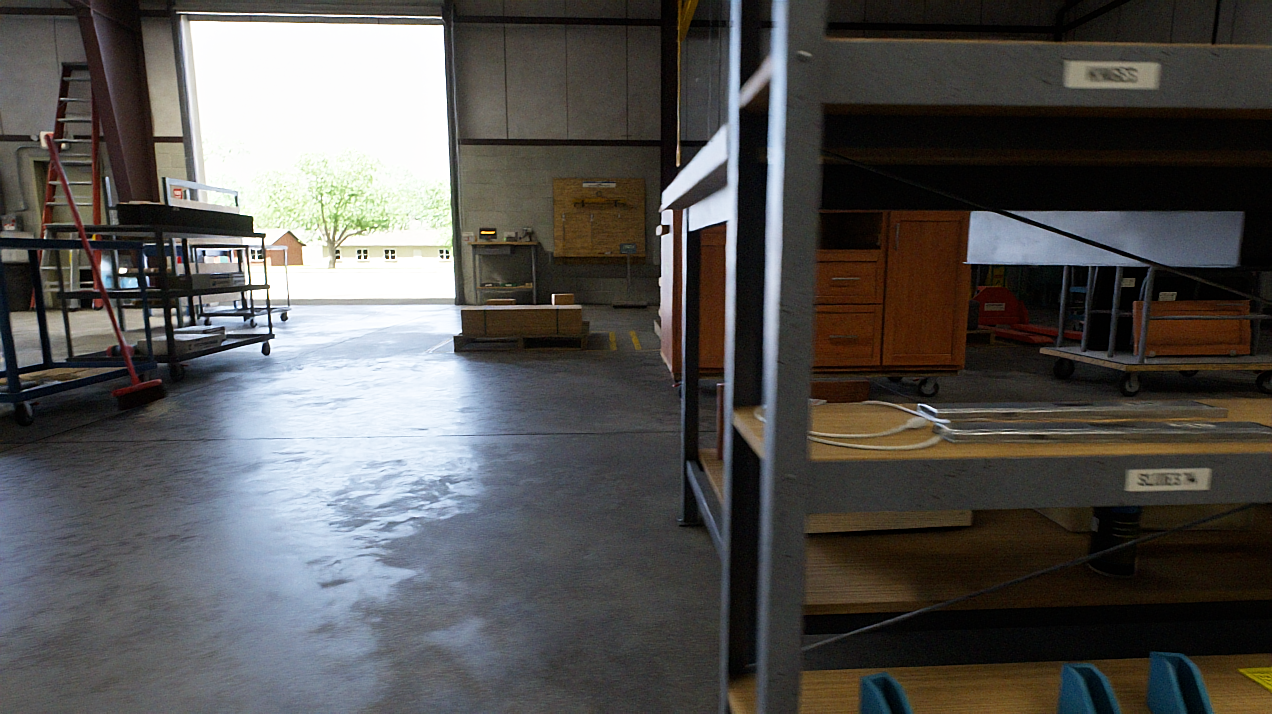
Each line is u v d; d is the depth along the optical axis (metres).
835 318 3.194
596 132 10.127
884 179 0.903
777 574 0.643
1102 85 0.593
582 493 2.016
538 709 1.051
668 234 3.289
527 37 9.873
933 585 1.039
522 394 3.487
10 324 2.724
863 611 0.990
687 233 1.662
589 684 1.112
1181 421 0.773
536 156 9.976
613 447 2.506
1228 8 7.621
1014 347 5.270
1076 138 0.831
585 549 1.628
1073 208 0.924
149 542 1.674
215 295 7.198
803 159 0.585
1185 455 0.653
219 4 9.338
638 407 3.178
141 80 9.489
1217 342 3.503
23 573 1.510
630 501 1.949
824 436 0.711
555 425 2.838
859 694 0.872
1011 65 0.586
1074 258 1.338
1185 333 3.494
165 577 1.490
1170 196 0.930
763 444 0.681
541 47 9.904
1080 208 0.925
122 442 2.589
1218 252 1.025
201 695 1.086
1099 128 0.830
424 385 3.741
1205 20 7.917
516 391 3.566
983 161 0.872
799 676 0.661
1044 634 1.257
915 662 1.171
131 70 9.318
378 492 2.029
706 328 3.165
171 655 1.196
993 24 10.233
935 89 0.586
